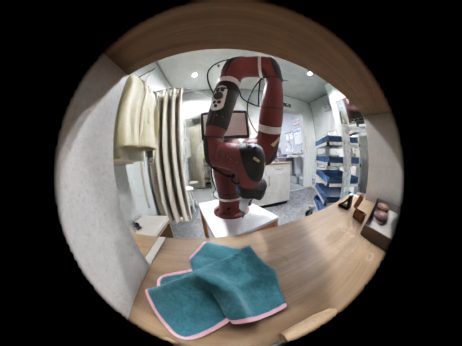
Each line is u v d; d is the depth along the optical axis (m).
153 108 0.653
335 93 1.044
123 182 0.678
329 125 1.843
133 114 0.405
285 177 1.836
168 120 1.239
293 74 1.291
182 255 0.169
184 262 0.151
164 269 0.124
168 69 1.064
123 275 0.050
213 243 0.200
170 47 0.061
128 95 0.310
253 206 0.655
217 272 0.118
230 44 0.079
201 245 0.194
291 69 1.159
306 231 0.196
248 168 0.295
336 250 0.102
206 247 0.188
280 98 0.320
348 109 2.468
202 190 2.321
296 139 3.413
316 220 0.223
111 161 0.091
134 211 0.777
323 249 0.124
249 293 0.084
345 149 0.541
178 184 1.246
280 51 0.081
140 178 0.961
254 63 0.256
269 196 1.847
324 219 0.213
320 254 0.117
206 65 1.213
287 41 0.053
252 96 2.148
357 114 2.217
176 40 0.051
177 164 1.262
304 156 2.553
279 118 0.371
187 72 1.299
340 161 0.625
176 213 1.268
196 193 2.315
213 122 0.321
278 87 0.291
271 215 0.518
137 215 0.810
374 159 0.134
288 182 1.857
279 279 0.102
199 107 2.069
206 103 2.072
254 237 0.220
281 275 0.108
